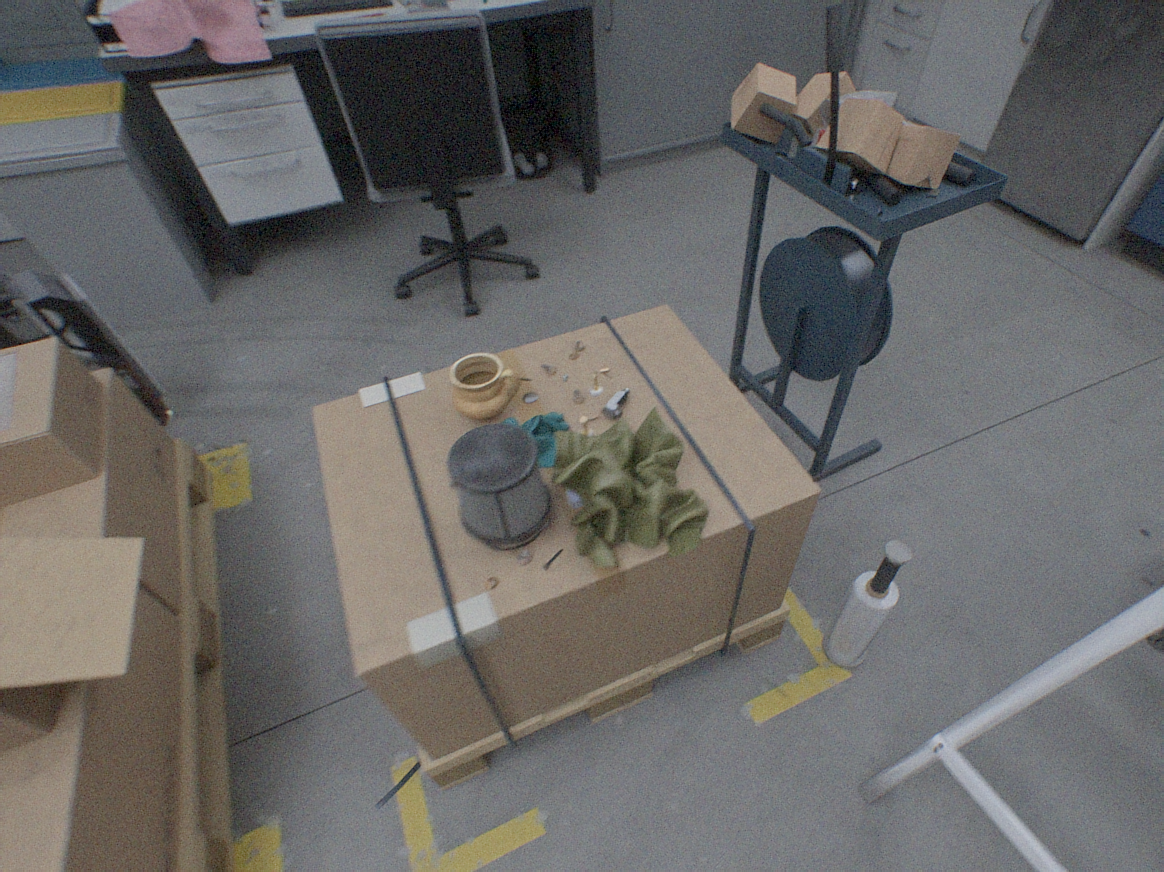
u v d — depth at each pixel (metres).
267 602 1.543
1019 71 2.458
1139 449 1.790
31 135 1.950
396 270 2.493
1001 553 1.580
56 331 1.638
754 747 1.295
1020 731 1.303
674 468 1.027
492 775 1.273
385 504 1.037
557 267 2.475
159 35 1.906
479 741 1.177
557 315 2.271
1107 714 1.323
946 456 1.791
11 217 1.961
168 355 2.179
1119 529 1.618
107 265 2.145
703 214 2.717
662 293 2.343
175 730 1.186
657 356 1.262
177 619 1.339
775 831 1.196
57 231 2.027
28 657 0.884
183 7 1.882
